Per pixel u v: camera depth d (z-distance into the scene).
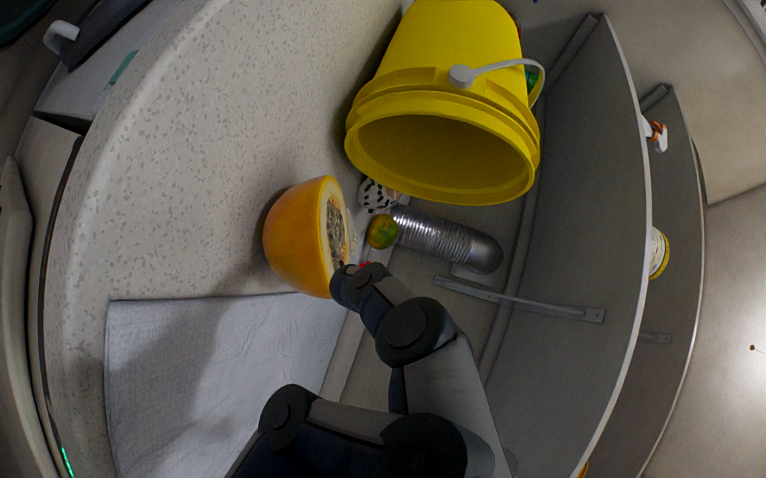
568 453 0.241
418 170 0.306
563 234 0.534
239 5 0.063
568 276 0.465
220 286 0.121
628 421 0.358
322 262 0.122
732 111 0.253
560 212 0.573
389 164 0.291
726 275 0.493
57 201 0.080
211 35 0.060
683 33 0.235
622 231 0.330
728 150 0.373
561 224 0.554
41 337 0.062
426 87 0.148
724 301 0.471
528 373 0.470
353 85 0.206
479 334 0.688
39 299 0.067
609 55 0.388
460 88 0.138
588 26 0.449
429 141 0.312
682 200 0.407
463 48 0.159
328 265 0.130
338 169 0.253
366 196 0.367
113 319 0.051
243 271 0.141
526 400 0.428
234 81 0.083
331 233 0.146
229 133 0.094
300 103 0.140
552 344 0.434
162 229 0.074
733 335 0.352
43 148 0.105
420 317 0.050
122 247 0.056
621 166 0.356
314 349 0.389
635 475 0.225
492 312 0.699
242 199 0.121
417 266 0.730
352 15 0.146
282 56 0.104
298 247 0.121
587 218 0.449
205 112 0.076
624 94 0.346
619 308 0.289
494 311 0.699
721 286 0.514
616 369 0.245
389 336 0.051
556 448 0.272
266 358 0.199
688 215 0.379
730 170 0.420
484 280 0.710
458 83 0.135
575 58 0.576
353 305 0.074
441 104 0.148
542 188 0.715
